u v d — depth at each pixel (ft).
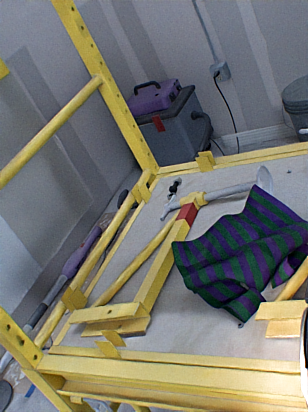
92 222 9.988
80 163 9.846
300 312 2.589
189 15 9.120
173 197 4.367
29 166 8.689
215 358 2.824
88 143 10.106
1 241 8.031
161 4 9.174
